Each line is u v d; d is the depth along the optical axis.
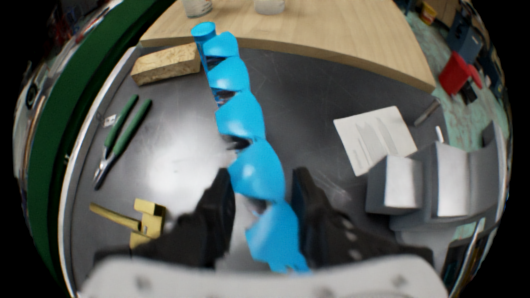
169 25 0.407
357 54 0.339
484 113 1.330
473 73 1.085
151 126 0.287
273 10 0.382
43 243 0.140
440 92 1.424
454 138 1.211
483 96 1.468
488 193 0.085
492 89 1.455
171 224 0.227
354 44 0.352
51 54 2.920
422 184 0.149
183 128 0.283
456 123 1.274
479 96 1.454
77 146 0.251
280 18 0.389
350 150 0.259
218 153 0.265
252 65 0.328
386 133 0.268
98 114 0.277
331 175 0.248
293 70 0.320
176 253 0.053
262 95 0.301
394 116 0.280
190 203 0.239
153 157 0.266
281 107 0.291
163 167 0.259
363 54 0.339
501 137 0.080
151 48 0.372
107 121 0.297
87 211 0.228
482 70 1.736
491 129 0.096
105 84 0.306
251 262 0.208
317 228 0.074
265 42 0.364
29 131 0.315
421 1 1.899
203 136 0.276
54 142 0.267
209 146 0.270
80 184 0.247
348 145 0.262
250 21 0.387
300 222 0.088
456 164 0.128
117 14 0.366
